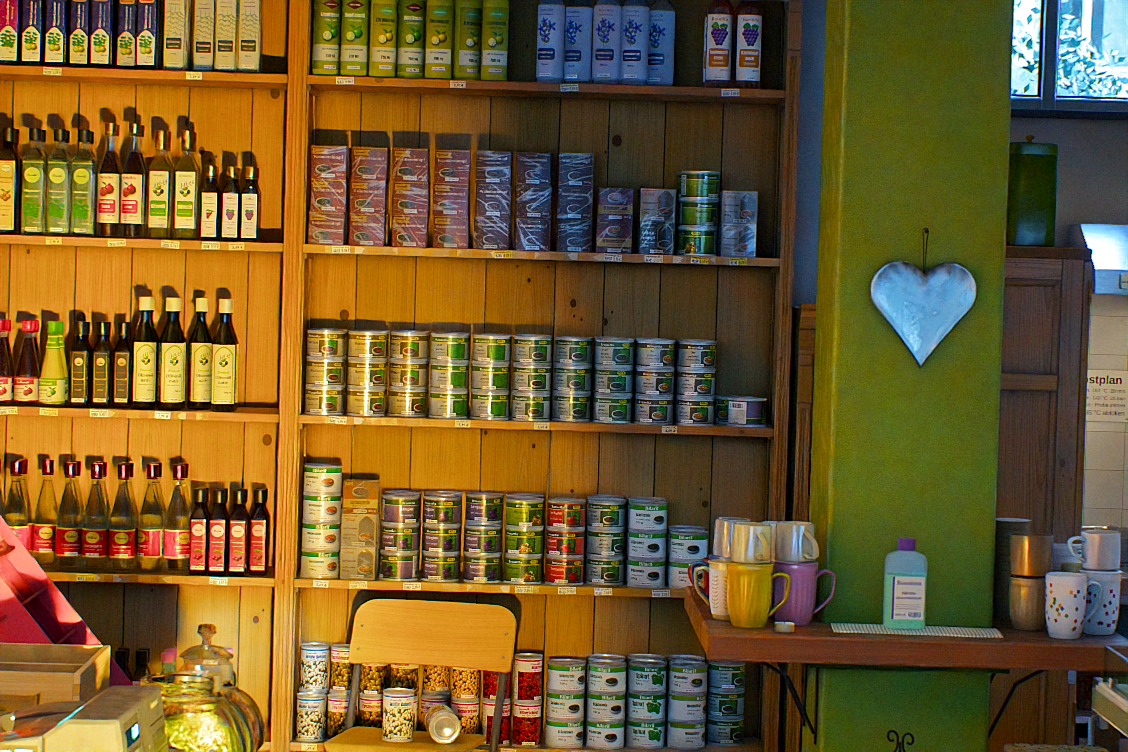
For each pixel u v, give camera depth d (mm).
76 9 7302
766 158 7585
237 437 7595
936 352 5510
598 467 7619
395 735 6771
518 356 7343
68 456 7591
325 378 7329
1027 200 7345
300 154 7278
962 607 5531
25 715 4194
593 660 7497
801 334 7318
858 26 5482
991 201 5500
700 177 7318
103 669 5228
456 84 7282
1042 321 7332
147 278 7574
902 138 5492
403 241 7305
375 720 7393
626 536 7621
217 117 7559
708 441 7614
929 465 5519
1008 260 7318
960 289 5494
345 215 7354
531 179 7305
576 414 7376
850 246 5499
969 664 5315
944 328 5498
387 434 7600
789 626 5358
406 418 7317
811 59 7589
